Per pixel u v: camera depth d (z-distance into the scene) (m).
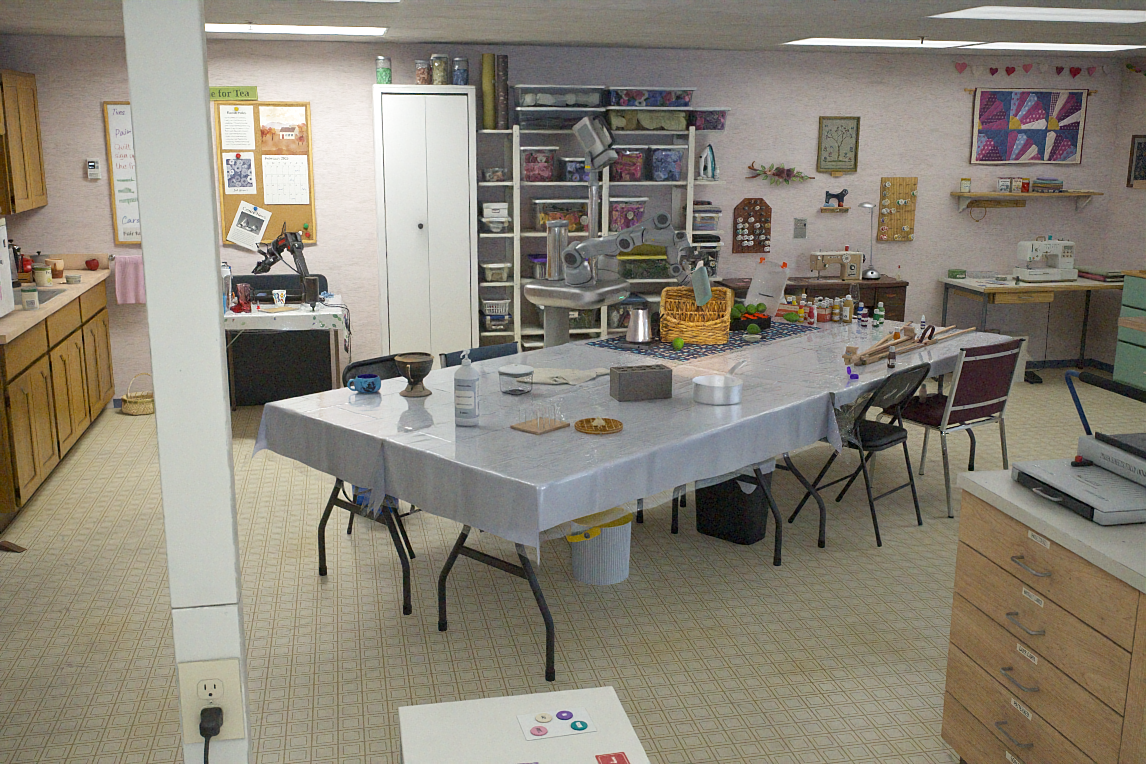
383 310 7.160
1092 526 2.604
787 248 8.000
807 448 6.444
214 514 1.499
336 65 7.098
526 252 7.614
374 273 7.433
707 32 6.245
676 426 4.068
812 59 7.735
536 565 4.698
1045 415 7.221
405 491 3.834
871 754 3.291
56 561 4.712
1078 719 2.562
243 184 7.122
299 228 7.254
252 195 7.149
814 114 7.824
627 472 3.694
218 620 1.532
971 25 5.736
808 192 7.941
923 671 3.797
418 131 6.964
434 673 3.764
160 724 3.434
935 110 8.005
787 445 4.419
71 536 4.999
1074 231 8.449
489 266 7.251
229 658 1.547
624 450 3.761
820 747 3.326
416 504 3.798
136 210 7.025
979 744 2.977
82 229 6.998
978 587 2.951
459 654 3.901
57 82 6.788
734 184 7.815
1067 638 2.590
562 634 4.059
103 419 6.992
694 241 7.514
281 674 3.751
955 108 8.033
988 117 8.078
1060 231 8.424
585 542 4.475
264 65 7.010
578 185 7.588
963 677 3.042
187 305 1.433
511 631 4.081
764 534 5.012
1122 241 8.321
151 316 1.426
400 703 3.567
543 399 4.454
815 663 3.850
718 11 5.127
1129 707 2.388
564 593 4.417
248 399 7.341
